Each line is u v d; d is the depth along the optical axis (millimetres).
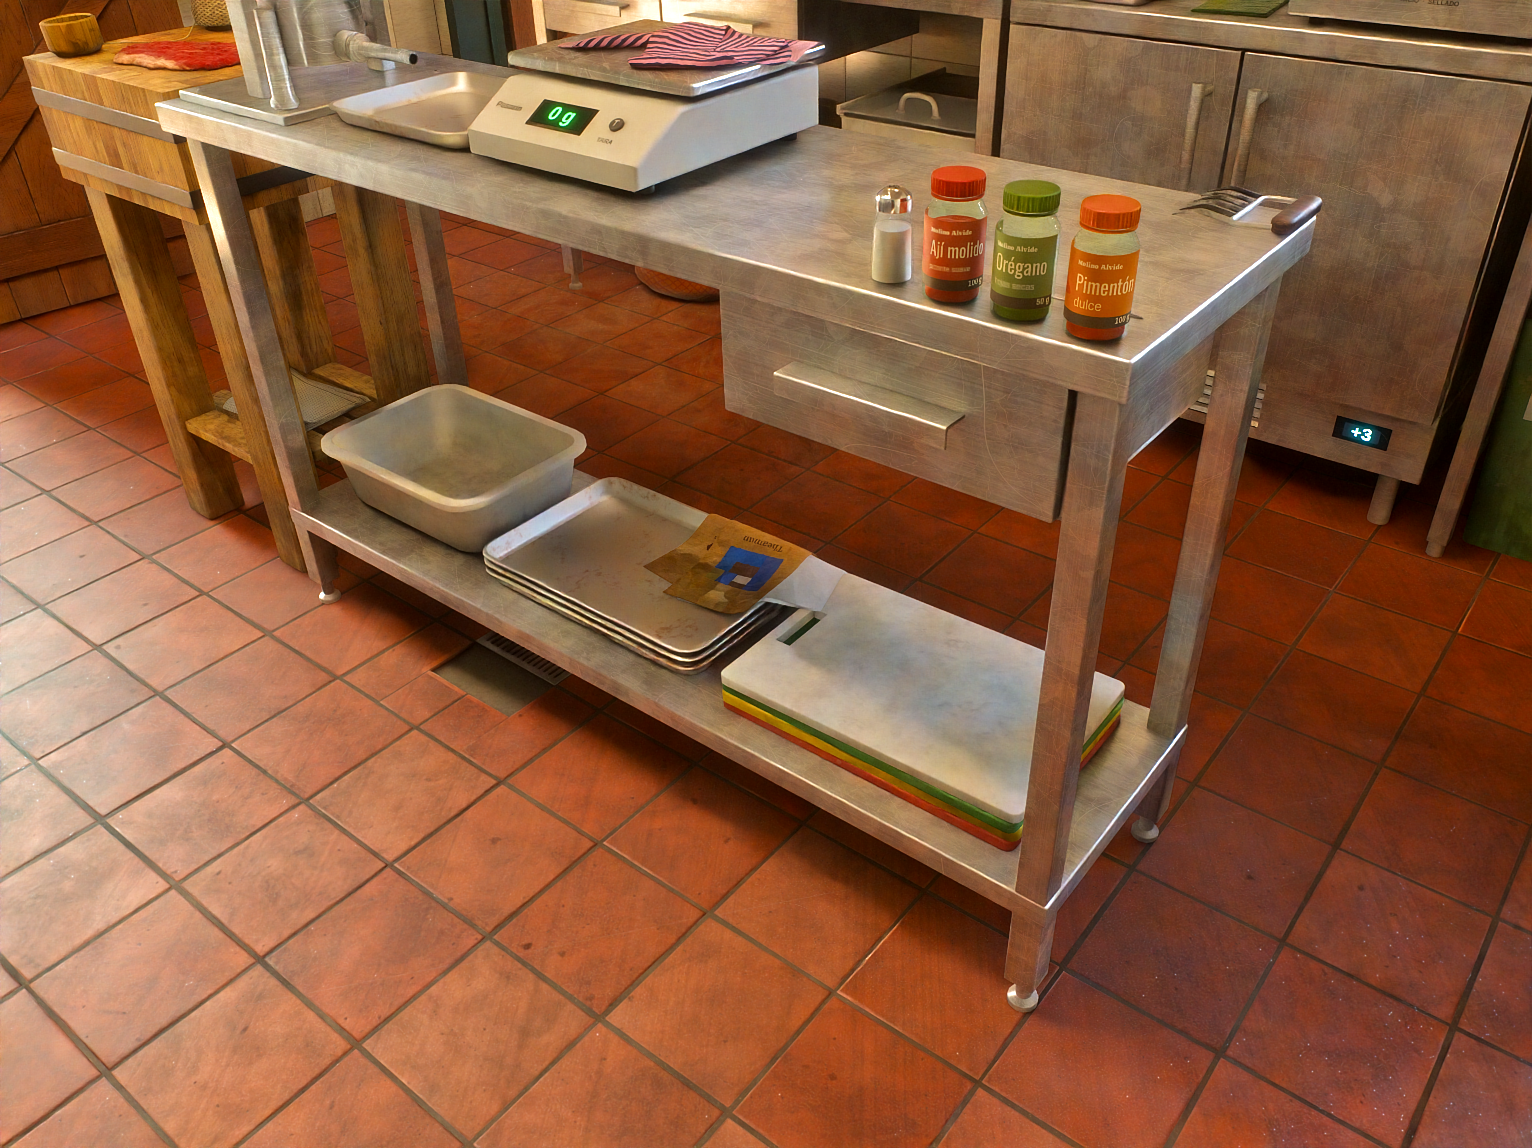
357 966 1599
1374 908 1642
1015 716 1580
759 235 1263
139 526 2510
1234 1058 1464
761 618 1816
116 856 1766
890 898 1673
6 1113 1436
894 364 1178
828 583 1829
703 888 1695
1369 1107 1409
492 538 2019
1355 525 2417
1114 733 1639
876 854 1739
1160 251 1201
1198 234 1238
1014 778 1488
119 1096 1452
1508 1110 1402
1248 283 1169
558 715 1998
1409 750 1891
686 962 1594
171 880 1728
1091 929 1625
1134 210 969
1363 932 1610
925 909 1656
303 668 2114
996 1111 1414
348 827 1803
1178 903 1657
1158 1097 1424
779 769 1601
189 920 1666
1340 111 2052
